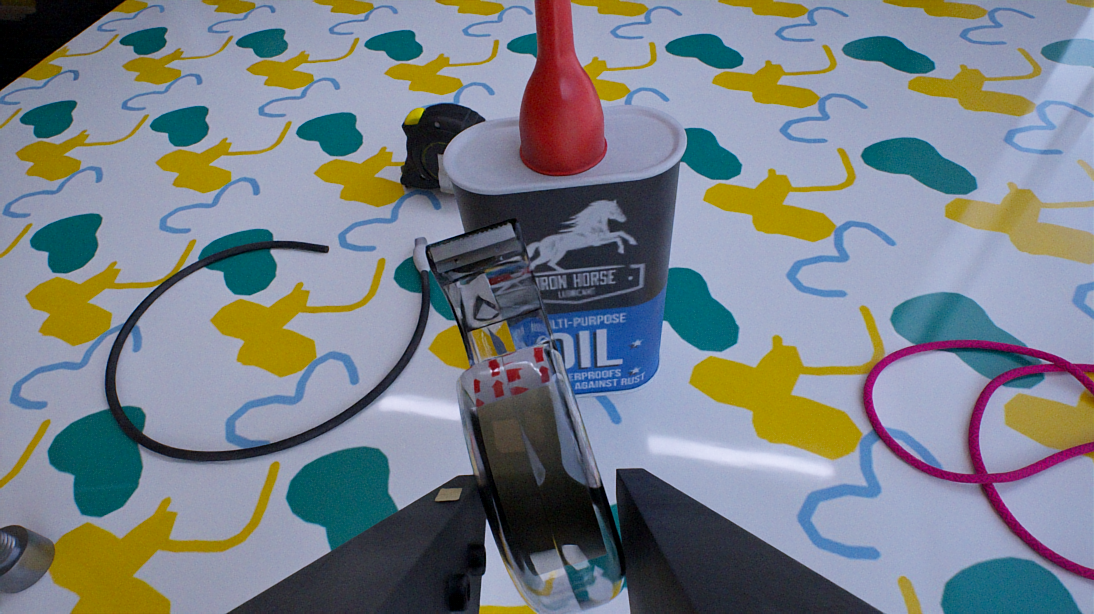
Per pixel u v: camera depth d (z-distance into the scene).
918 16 0.612
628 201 0.248
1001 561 0.286
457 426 0.361
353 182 0.524
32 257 0.500
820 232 0.434
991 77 0.534
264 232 0.492
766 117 0.527
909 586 0.283
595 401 0.363
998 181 0.450
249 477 0.352
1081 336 0.359
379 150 0.551
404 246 0.466
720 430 0.343
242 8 0.785
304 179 0.534
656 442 0.342
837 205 0.450
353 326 0.419
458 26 0.694
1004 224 0.422
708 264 0.424
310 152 0.560
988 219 0.426
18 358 0.429
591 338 0.321
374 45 0.684
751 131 0.517
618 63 0.609
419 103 0.596
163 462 0.364
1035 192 0.439
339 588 0.071
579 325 0.312
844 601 0.061
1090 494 0.302
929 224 0.429
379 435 0.362
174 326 0.435
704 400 0.356
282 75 0.659
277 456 0.359
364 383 0.387
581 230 0.260
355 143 0.562
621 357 0.336
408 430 0.362
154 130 0.611
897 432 0.332
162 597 0.313
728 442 0.338
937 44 0.576
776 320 0.388
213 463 0.360
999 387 0.343
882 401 0.345
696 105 0.549
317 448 0.360
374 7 0.749
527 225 0.256
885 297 0.391
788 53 0.590
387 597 0.067
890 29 0.601
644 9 0.677
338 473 0.348
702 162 0.496
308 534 0.327
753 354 0.373
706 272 0.420
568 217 0.254
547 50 0.215
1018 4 0.608
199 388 0.397
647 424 0.350
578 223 0.256
